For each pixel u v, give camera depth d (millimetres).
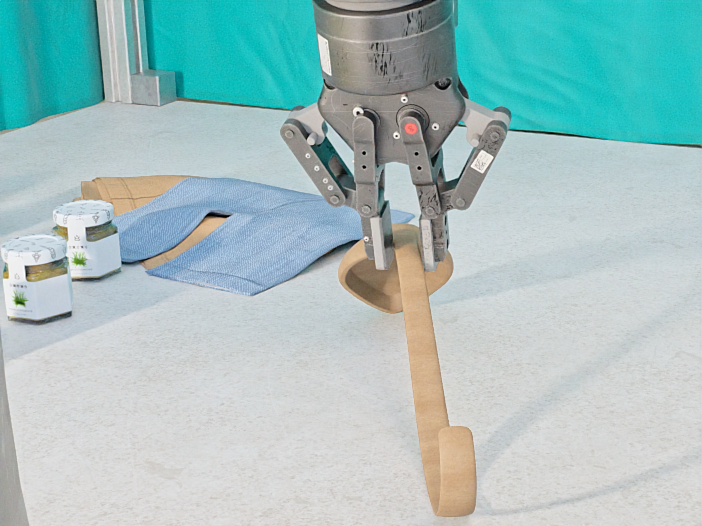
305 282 986
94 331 905
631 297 936
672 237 1061
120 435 752
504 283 971
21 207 1196
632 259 1013
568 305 925
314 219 1088
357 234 1062
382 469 705
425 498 674
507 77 1412
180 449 734
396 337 879
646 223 1098
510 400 781
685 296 935
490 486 684
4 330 911
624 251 1032
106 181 1182
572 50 1372
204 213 1076
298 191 1208
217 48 1585
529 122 1419
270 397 795
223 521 658
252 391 804
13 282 913
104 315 933
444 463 622
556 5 1368
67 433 757
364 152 762
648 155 1305
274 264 1001
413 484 688
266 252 1022
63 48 1554
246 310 934
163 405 789
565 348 853
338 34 704
